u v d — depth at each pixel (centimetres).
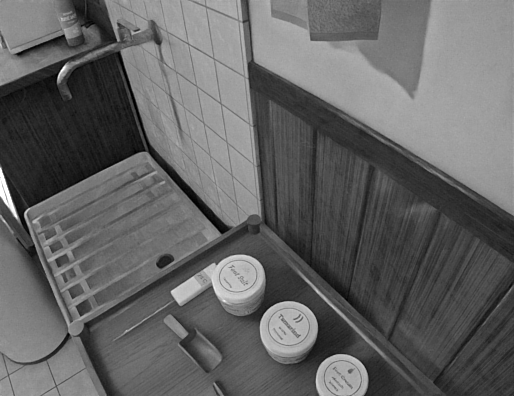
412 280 57.5
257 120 73.4
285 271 73.7
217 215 121.1
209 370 61.2
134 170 142.0
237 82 70.5
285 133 67.6
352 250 67.7
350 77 48.7
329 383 53.6
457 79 36.4
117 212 152.4
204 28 70.6
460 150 40.1
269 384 59.2
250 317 67.7
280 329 59.1
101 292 132.1
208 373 61.2
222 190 105.9
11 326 119.3
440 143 42.0
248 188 90.3
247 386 59.3
